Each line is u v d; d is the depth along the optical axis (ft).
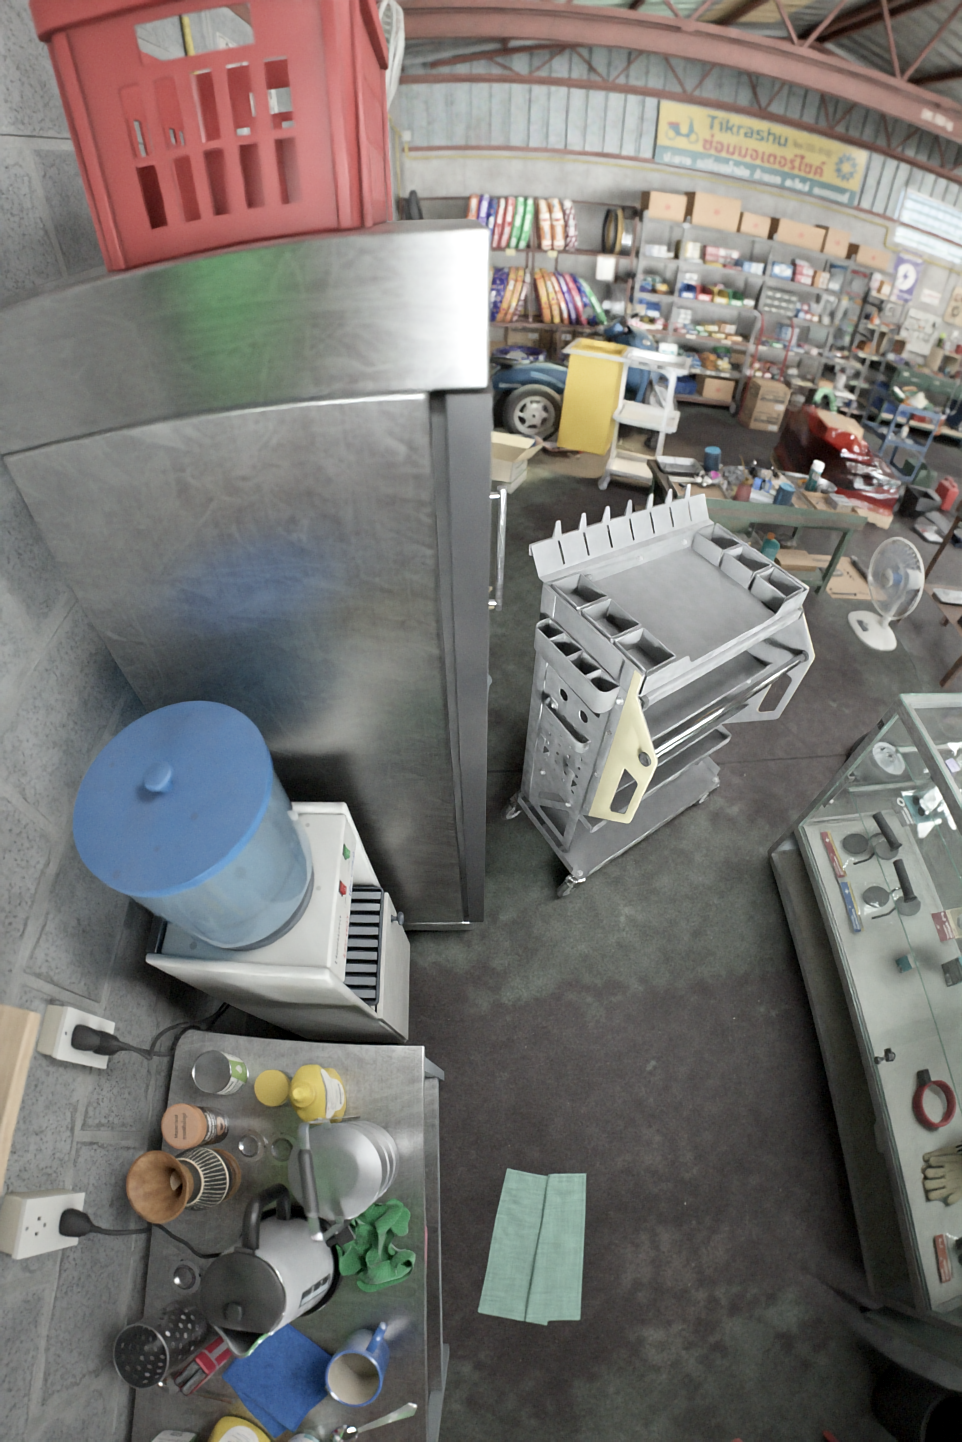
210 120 1.635
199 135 1.054
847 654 8.585
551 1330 3.093
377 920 3.707
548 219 11.772
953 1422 1.936
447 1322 3.142
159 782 1.866
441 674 2.533
